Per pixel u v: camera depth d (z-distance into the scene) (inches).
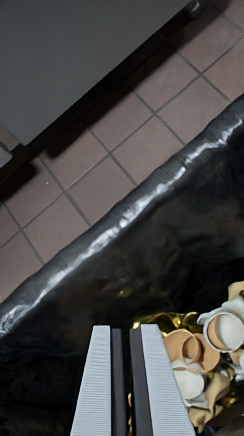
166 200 20.04
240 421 21.21
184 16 61.57
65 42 46.91
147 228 20.68
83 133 61.24
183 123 57.24
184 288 26.00
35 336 21.23
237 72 56.97
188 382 22.80
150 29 51.53
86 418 2.86
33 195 60.88
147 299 24.66
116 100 61.12
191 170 19.97
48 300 20.39
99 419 2.85
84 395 3.05
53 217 59.03
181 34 60.94
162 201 20.00
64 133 62.15
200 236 23.13
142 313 24.90
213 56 58.59
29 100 49.25
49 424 23.99
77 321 22.56
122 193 57.07
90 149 60.23
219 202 21.18
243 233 23.94
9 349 21.12
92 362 3.37
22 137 52.05
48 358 23.97
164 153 56.89
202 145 19.94
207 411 24.32
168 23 62.03
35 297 20.32
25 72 46.73
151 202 20.01
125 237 20.20
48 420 24.04
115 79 62.10
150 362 3.36
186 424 2.80
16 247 59.42
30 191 61.20
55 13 44.26
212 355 22.63
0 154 51.99
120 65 62.50
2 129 53.51
